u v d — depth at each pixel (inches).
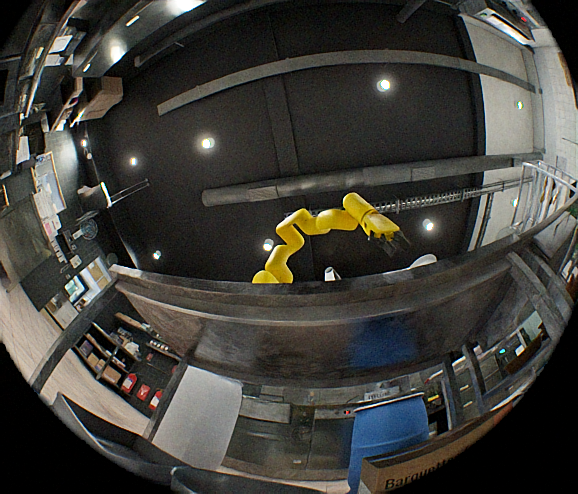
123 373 58.98
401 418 13.50
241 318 14.19
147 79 87.21
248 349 19.60
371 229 21.57
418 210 90.67
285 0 52.61
